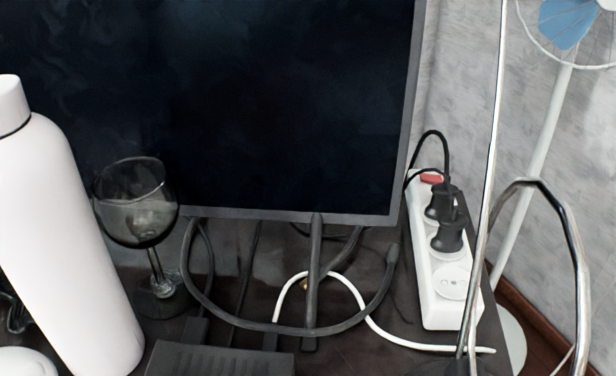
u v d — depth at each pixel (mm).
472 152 1339
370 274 482
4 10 332
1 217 238
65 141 272
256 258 502
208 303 420
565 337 1127
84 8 331
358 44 337
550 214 1101
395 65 344
